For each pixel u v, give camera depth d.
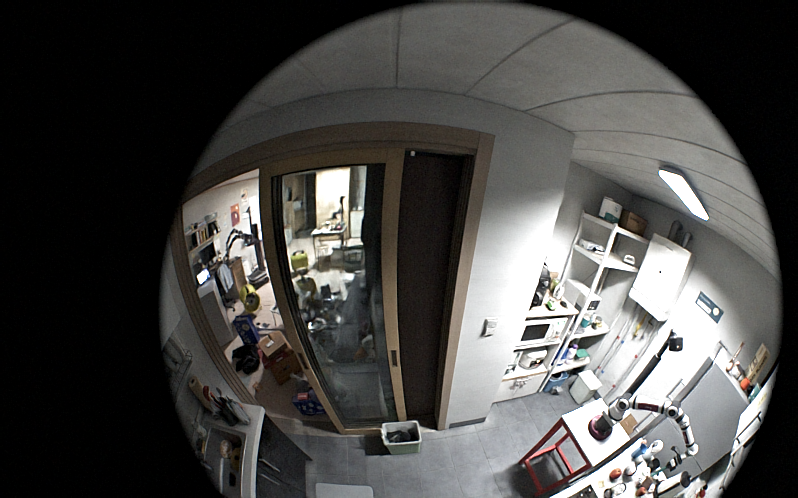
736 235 0.555
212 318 1.476
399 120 0.558
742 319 0.703
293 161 0.503
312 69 0.186
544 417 2.083
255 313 2.455
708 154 0.219
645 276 1.521
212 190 1.409
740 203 0.263
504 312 1.219
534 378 2.101
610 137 0.573
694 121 0.148
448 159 0.832
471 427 1.906
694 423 0.677
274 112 0.319
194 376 0.458
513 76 0.347
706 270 1.045
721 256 0.873
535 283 1.166
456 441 1.759
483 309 1.163
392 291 0.964
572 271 2.010
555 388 2.283
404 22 0.111
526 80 0.356
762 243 0.282
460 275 0.998
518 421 2.020
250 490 0.359
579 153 1.037
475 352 1.337
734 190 0.241
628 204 1.727
